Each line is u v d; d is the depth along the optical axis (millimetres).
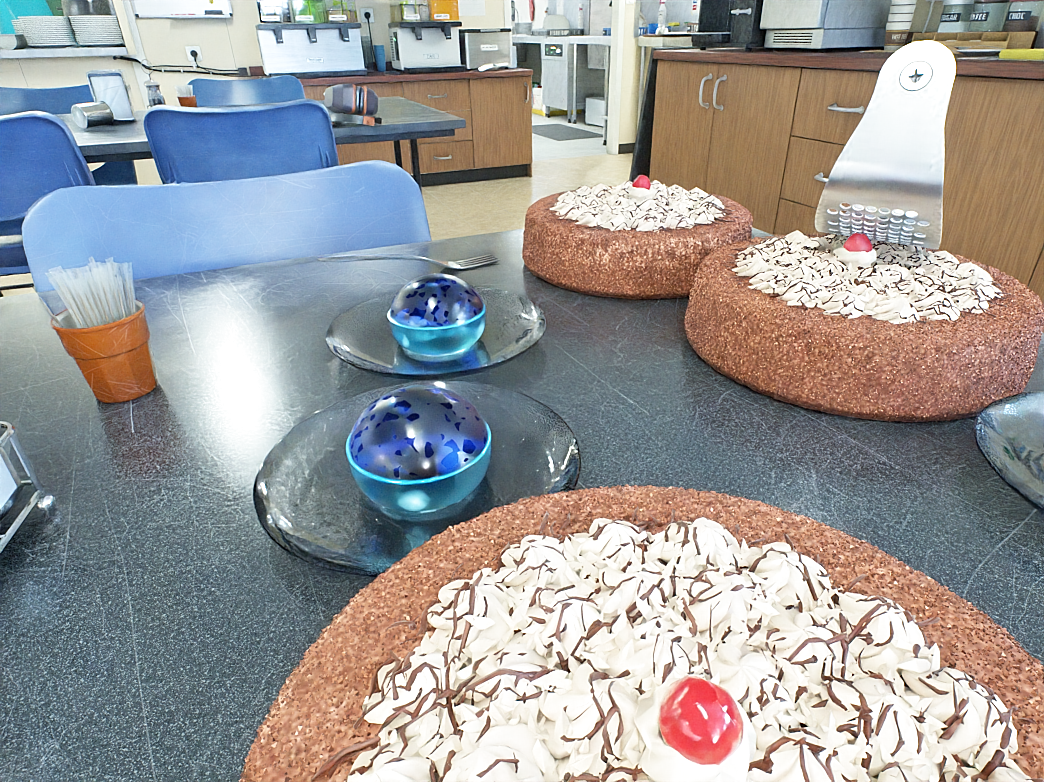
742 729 149
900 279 466
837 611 199
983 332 398
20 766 229
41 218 678
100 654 270
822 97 2121
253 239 788
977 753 166
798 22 2304
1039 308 432
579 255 611
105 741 237
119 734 239
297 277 686
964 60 1684
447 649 196
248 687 255
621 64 5261
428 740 175
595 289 615
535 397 453
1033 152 1582
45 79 3899
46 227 682
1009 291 459
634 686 178
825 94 2108
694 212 634
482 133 4490
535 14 9222
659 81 2918
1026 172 1605
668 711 151
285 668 263
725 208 681
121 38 4259
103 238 714
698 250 595
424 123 1862
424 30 4267
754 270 490
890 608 198
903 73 406
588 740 165
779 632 193
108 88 1914
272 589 300
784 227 2395
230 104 2543
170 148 1594
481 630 199
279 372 493
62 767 228
